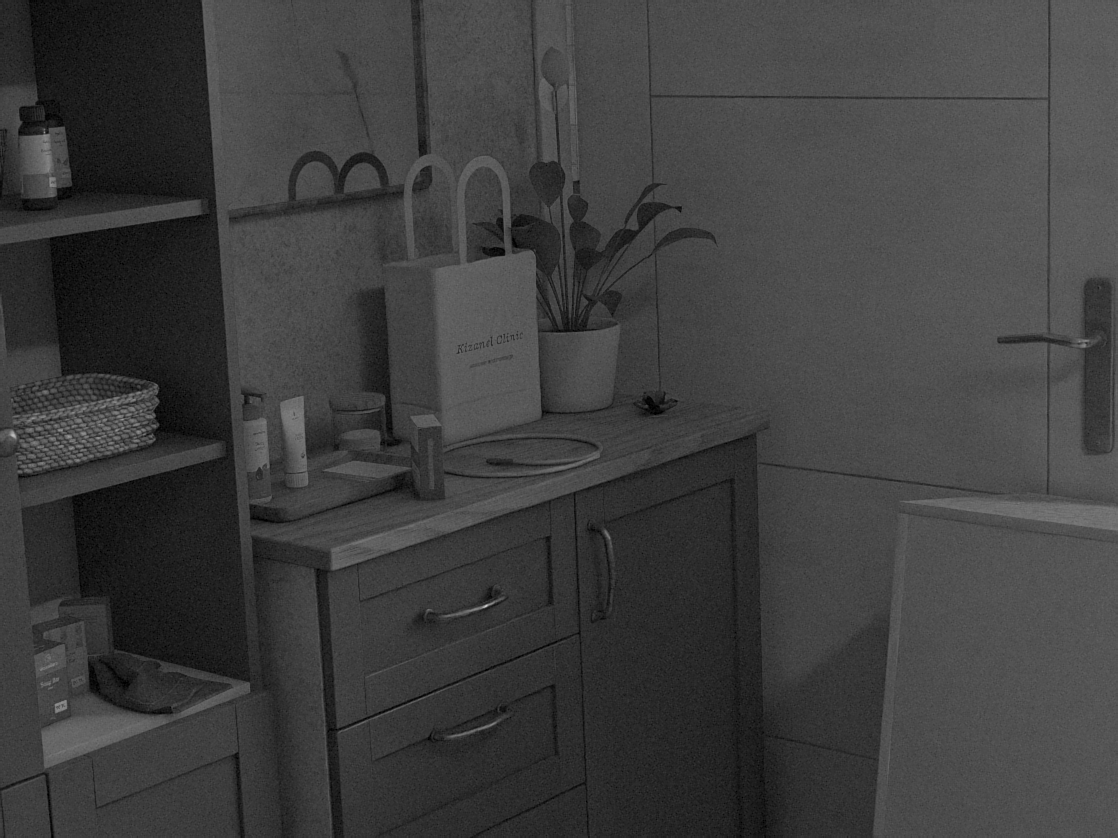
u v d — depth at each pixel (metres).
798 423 3.399
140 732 2.549
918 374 3.249
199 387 2.636
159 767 2.549
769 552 3.477
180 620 2.737
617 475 3.034
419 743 2.810
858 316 3.296
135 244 2.663
